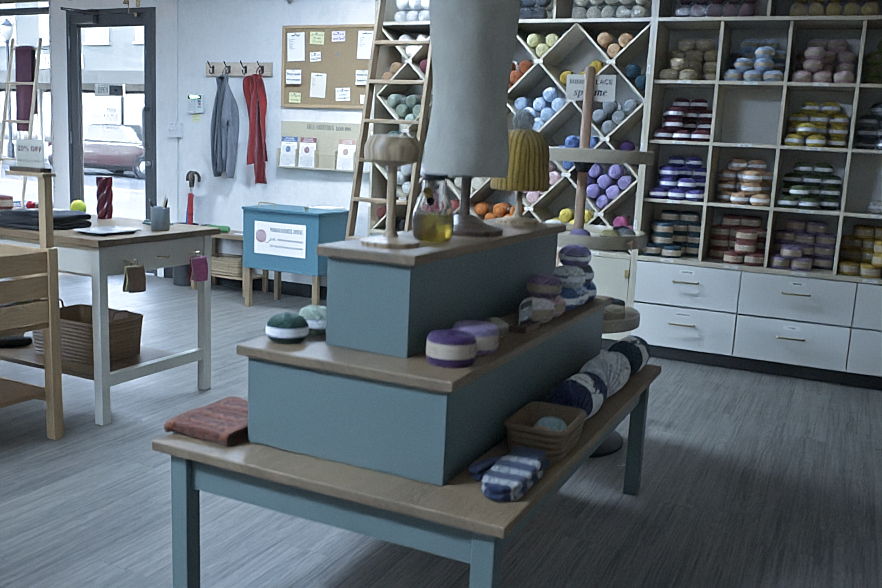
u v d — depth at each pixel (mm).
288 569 2391
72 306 3934
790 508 2974
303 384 1969
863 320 4545
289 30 6227
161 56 6783
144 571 2338
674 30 5083
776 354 4761
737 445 3608
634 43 4937
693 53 4947
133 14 6851
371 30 5942
